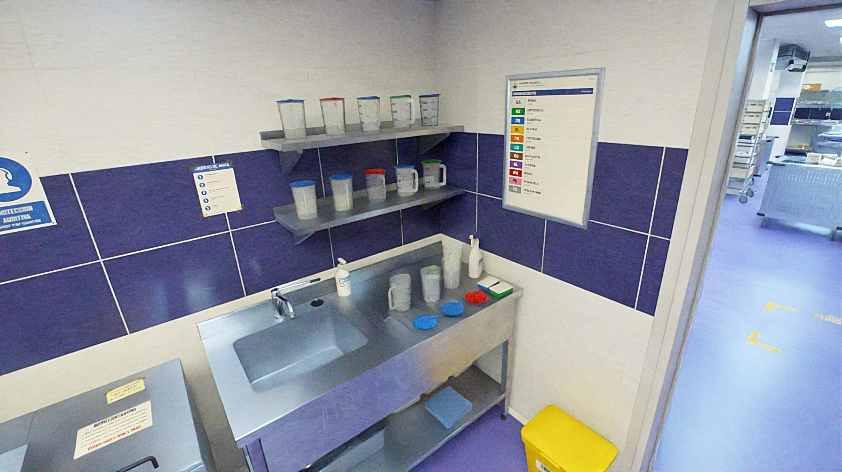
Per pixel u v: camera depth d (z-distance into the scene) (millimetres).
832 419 2024
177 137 1360
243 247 1615
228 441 1792
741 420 2065
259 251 1664
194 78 1348
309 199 1755
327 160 1763
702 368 2482
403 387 1481
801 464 1788
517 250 1884
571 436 1659
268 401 1205
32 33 1055
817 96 9980
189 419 1146
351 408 1331
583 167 1486
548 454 1591
